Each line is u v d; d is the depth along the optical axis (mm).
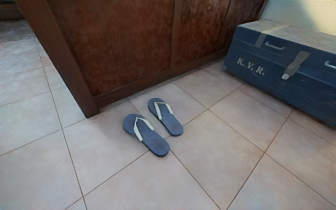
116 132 561
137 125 579
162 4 545
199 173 468
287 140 598
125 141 535
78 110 631
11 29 1287
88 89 523
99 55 499
